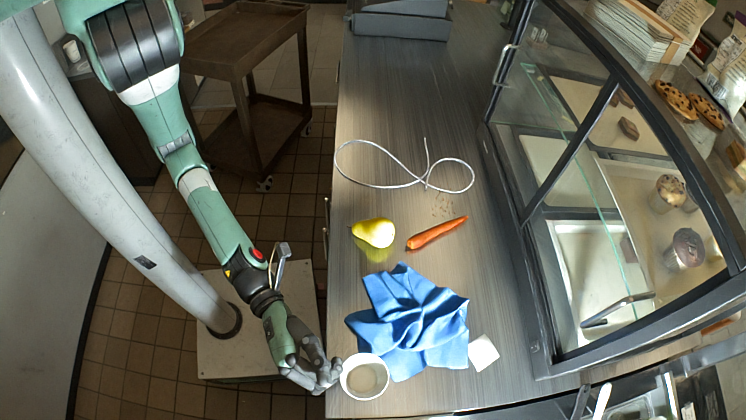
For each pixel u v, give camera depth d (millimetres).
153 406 1168
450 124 1000
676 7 436
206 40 1414
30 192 958
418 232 770
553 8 506
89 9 228
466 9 1617
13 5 154
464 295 687
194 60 1212
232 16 1584
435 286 694
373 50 1231
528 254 671
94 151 421
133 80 316
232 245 587
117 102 1335
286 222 1820
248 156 1883
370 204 805
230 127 2019
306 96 1958
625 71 356
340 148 904
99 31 248
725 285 208
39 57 267
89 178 423
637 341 327
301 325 511
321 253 1727
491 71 1222
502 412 543
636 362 593
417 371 583
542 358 555
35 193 990
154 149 639
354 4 1291
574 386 569
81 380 1147
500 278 714
